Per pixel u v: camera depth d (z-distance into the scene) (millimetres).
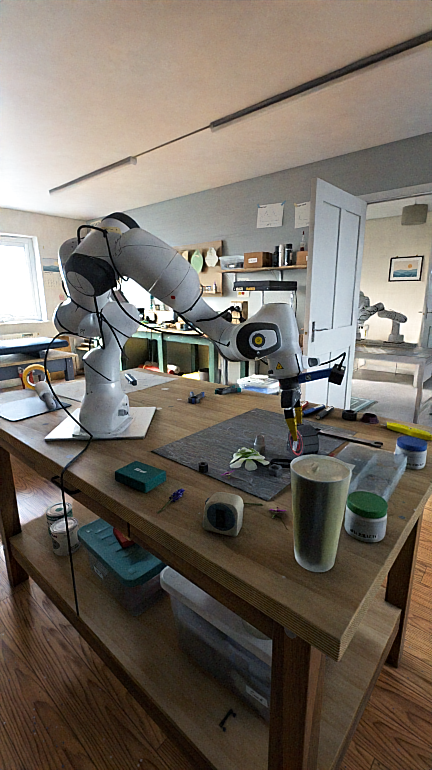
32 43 1664
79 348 5702
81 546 1525
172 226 4477
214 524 642
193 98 2143
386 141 2777
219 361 4383
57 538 1450
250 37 1637
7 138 2670
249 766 812
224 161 3169
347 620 475
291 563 575
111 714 1134
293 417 876
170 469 887
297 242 3443
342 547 611
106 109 2263
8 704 1165
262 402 1425
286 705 604
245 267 3622
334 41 1667
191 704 935
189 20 1532
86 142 2751
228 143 2790
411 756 1026
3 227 4841
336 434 1076
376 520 610
